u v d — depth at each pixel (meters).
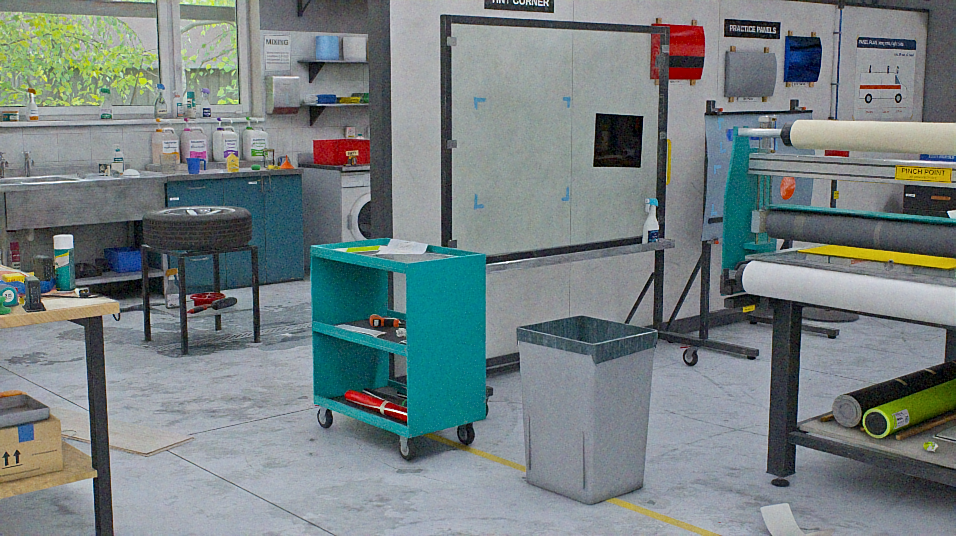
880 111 8.496
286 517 4.137
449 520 4.108
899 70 8.607
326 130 9.929
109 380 6.082
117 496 4.350
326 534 3.979
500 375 6.188
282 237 9.080
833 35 7.971
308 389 5.900
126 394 5.803
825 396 5.765
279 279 9.108
